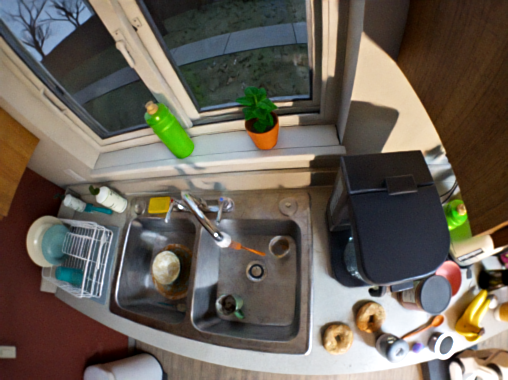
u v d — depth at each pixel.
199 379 1.159
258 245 0.834
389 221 0.301
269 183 0.705
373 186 0.334
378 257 0.281
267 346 0.505
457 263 0.433
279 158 0.549
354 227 0.323
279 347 0.497
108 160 0.724
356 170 0.355
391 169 0.339
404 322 0.438
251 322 0.699
